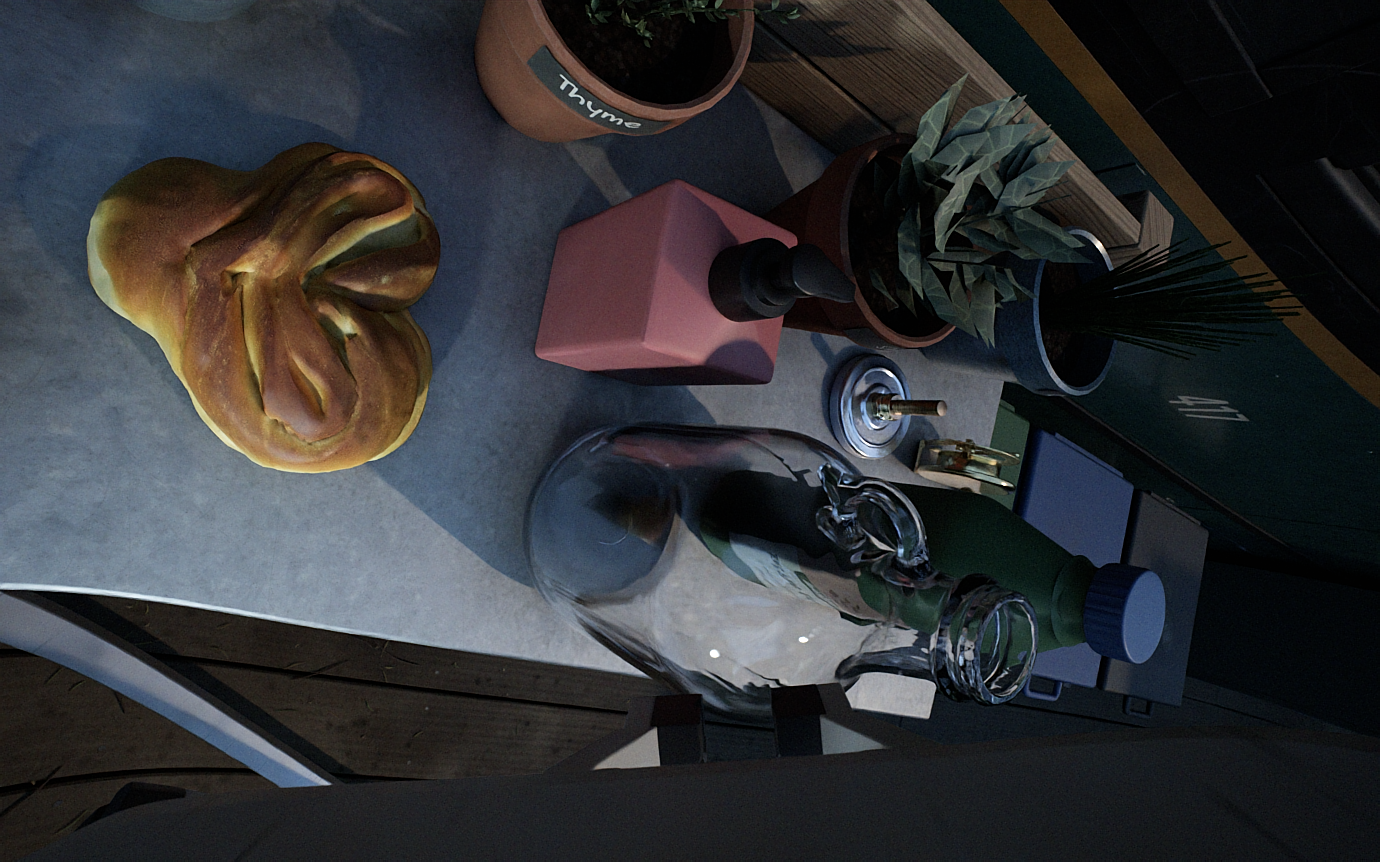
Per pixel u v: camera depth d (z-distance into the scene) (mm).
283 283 307
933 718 1905
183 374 298
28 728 917
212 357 294
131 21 312
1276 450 1159
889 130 507
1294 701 1918
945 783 90
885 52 430
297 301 306
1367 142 522
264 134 338
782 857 79
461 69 388
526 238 412
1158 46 468
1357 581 2015
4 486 295
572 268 391
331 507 360
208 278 289
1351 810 84
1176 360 936
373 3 362
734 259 305
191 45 322
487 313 400
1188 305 440
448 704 1194
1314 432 1044
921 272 390
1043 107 558
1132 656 283
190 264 288
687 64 359
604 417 442
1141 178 604
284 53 341
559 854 83
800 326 481
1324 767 90
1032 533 321
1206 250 457
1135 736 97
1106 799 84
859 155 399
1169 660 1383
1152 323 461
